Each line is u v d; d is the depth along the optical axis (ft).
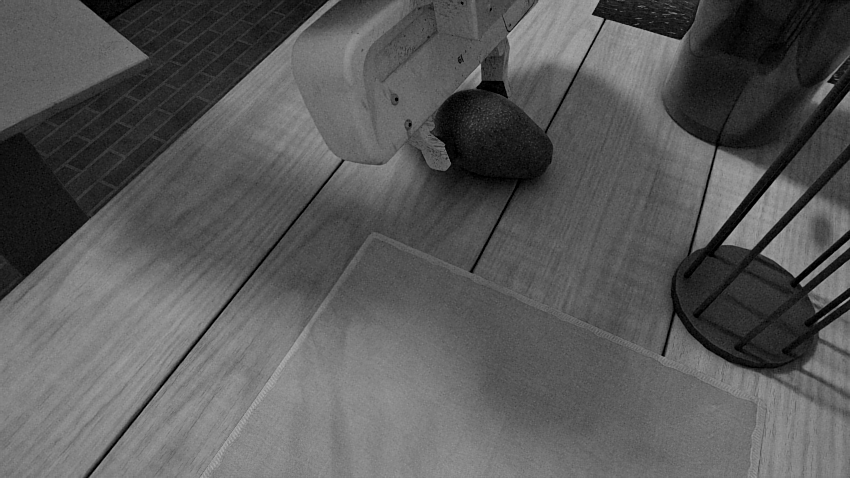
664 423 0.983
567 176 1.329
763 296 1.114
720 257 1.168
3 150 1.912
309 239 1.205
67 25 1.773
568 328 1.089
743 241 1.227
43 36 1.736
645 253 1.202
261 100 1.465
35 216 2.145
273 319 1.090
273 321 1.087
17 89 1.588
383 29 0.905
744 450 0.959
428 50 1.038
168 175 1.304
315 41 0.932
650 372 1.039
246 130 1.398
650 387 1.022
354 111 0.924
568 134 1.414
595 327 1.092
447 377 1.025
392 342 1.063
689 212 1.272
